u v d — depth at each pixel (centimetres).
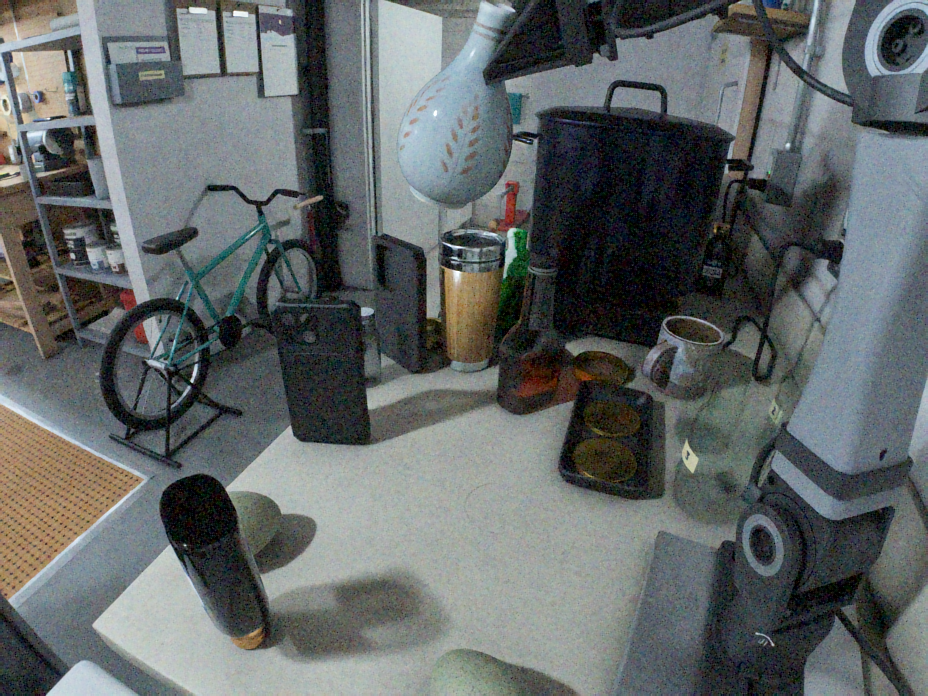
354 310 44.5
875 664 30.3
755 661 27.6
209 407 198.3
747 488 28.4
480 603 37.0
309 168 274.4
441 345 71.8
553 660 32.9
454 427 56.0
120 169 163.4
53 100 208.2
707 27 185.5
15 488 147.4
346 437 52.0
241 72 204.1
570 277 70.6
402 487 47.6
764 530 27.1
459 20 359.9
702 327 63.8
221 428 187.1
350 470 49.3
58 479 154.1
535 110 227.7
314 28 231.4
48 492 148.2
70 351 231.6
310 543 41.2
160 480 160.3
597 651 33.5
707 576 37.1
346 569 39.1
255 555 39.6
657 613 34.3
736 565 28.4
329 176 274.7
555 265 51.5
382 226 297.2
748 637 27.8
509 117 42.8
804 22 74.1
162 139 177.8
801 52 83.8
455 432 55.3
